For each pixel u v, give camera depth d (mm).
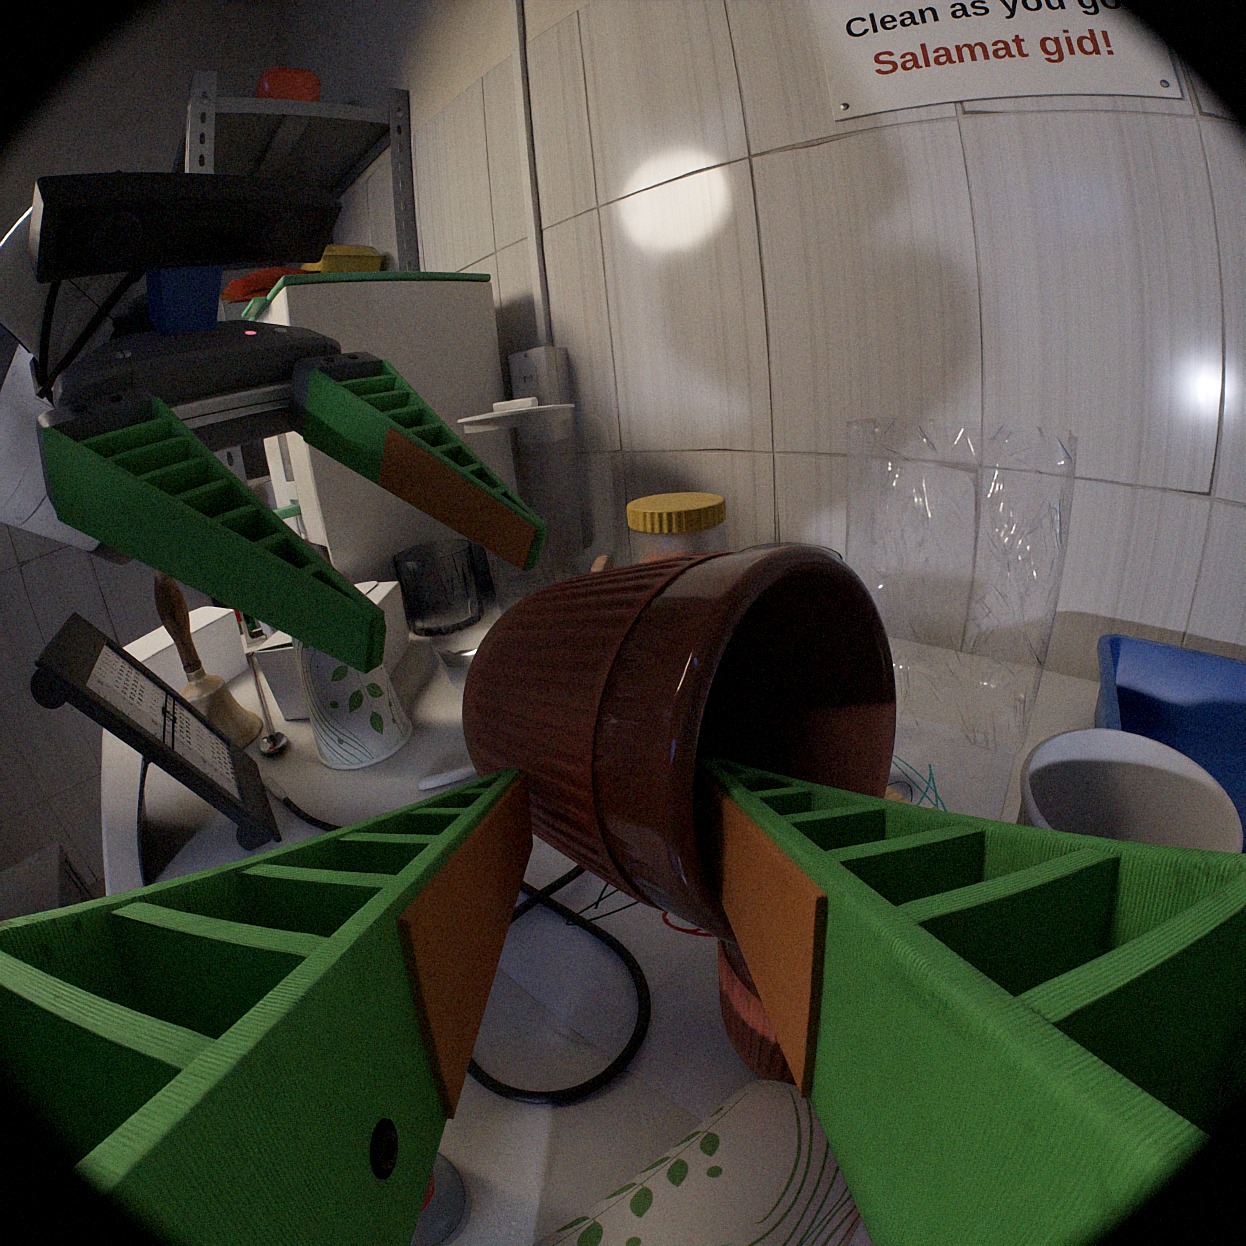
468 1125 142
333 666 342
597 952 218
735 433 539
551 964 213
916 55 270
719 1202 81
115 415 115
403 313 543
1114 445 312
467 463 177
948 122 289
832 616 120
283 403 186
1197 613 297
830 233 398
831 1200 80
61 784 955
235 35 786
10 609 826
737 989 136
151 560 113
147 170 807
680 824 75
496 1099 153
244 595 113
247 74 878
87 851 1008
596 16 416
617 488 671
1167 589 312
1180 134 172
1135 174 215
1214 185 174
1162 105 169
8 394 149
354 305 498
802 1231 72
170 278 136
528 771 105
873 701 124
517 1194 118
